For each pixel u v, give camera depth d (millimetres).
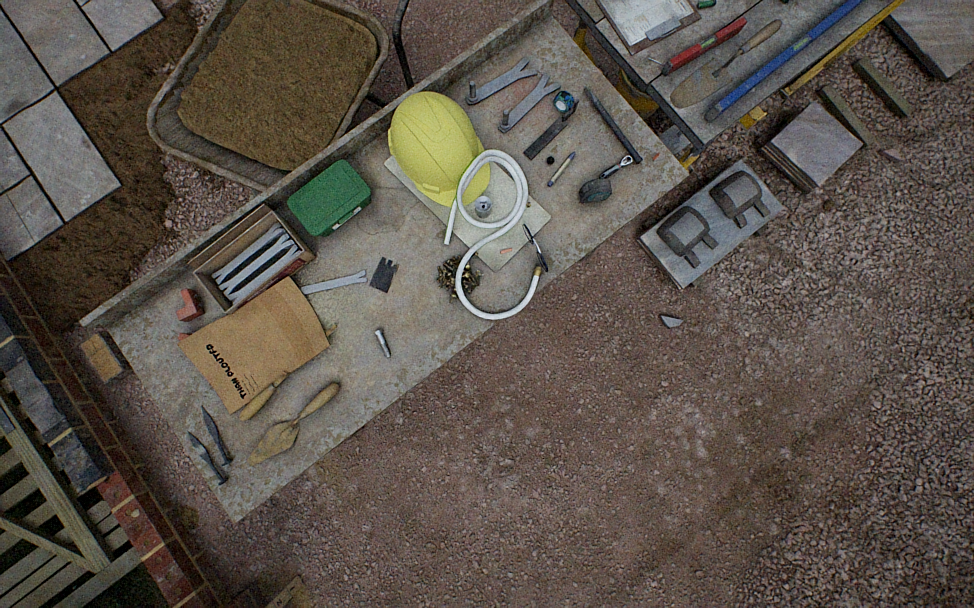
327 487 1725
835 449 1742
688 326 1809
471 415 1763
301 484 1729
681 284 1729
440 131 893
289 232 965
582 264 1844
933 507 1716
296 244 1018
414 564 1689
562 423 1758
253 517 1711
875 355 1795
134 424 1759
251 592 1630
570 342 1799
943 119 1930
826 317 1816
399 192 1049
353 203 979
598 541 1695
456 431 1755
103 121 1884
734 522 1707
